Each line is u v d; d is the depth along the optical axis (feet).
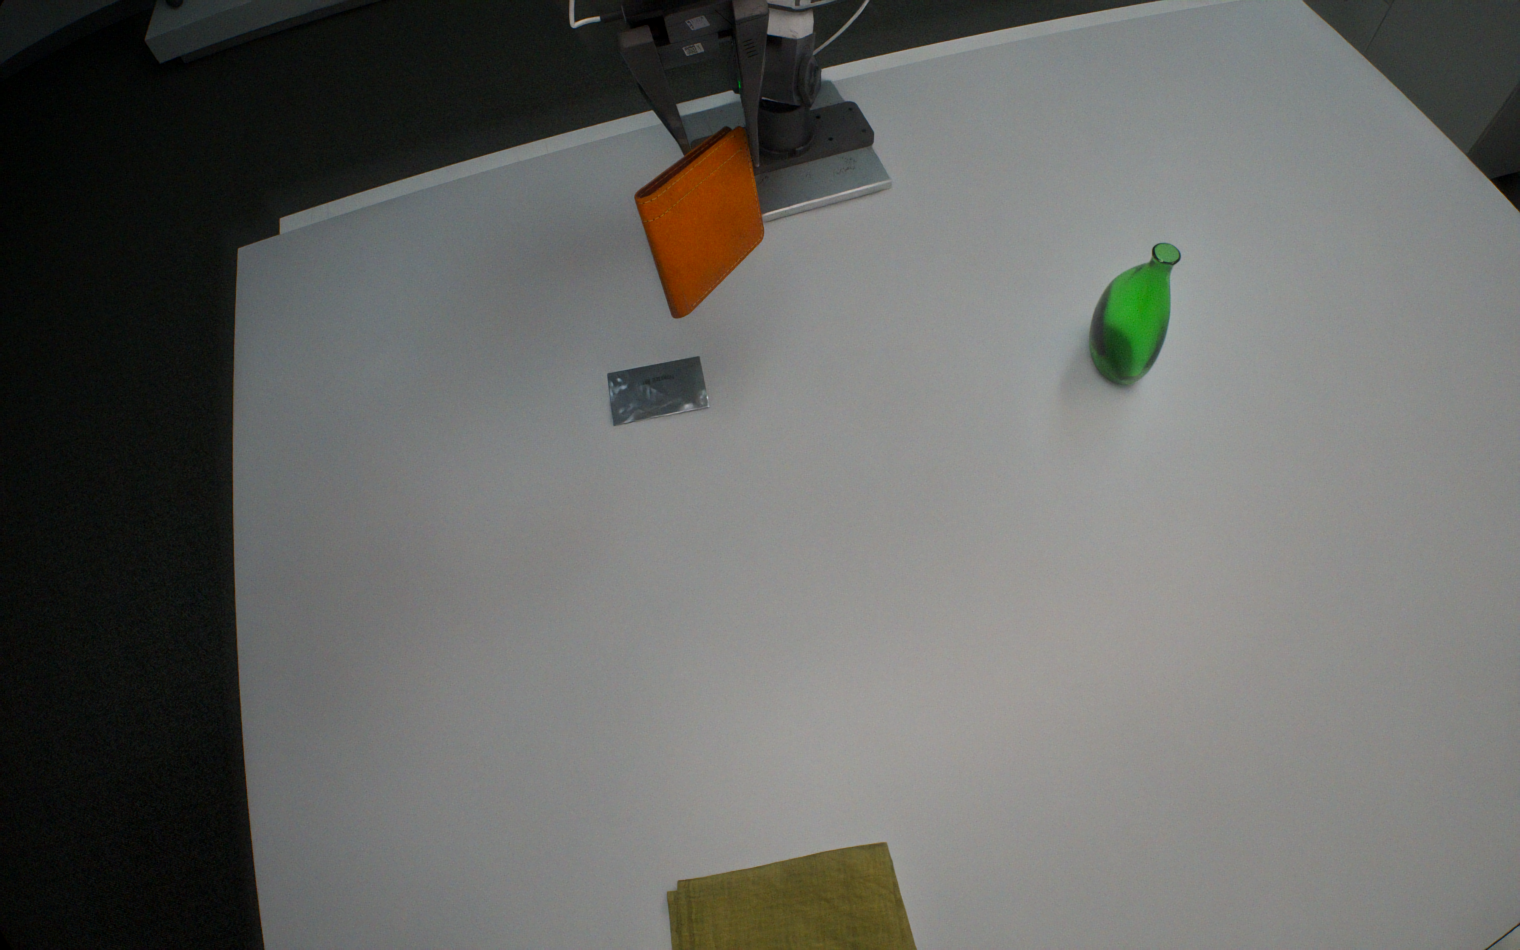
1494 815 1.850
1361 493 2.293
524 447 2.388
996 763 1.955
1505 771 1.900
